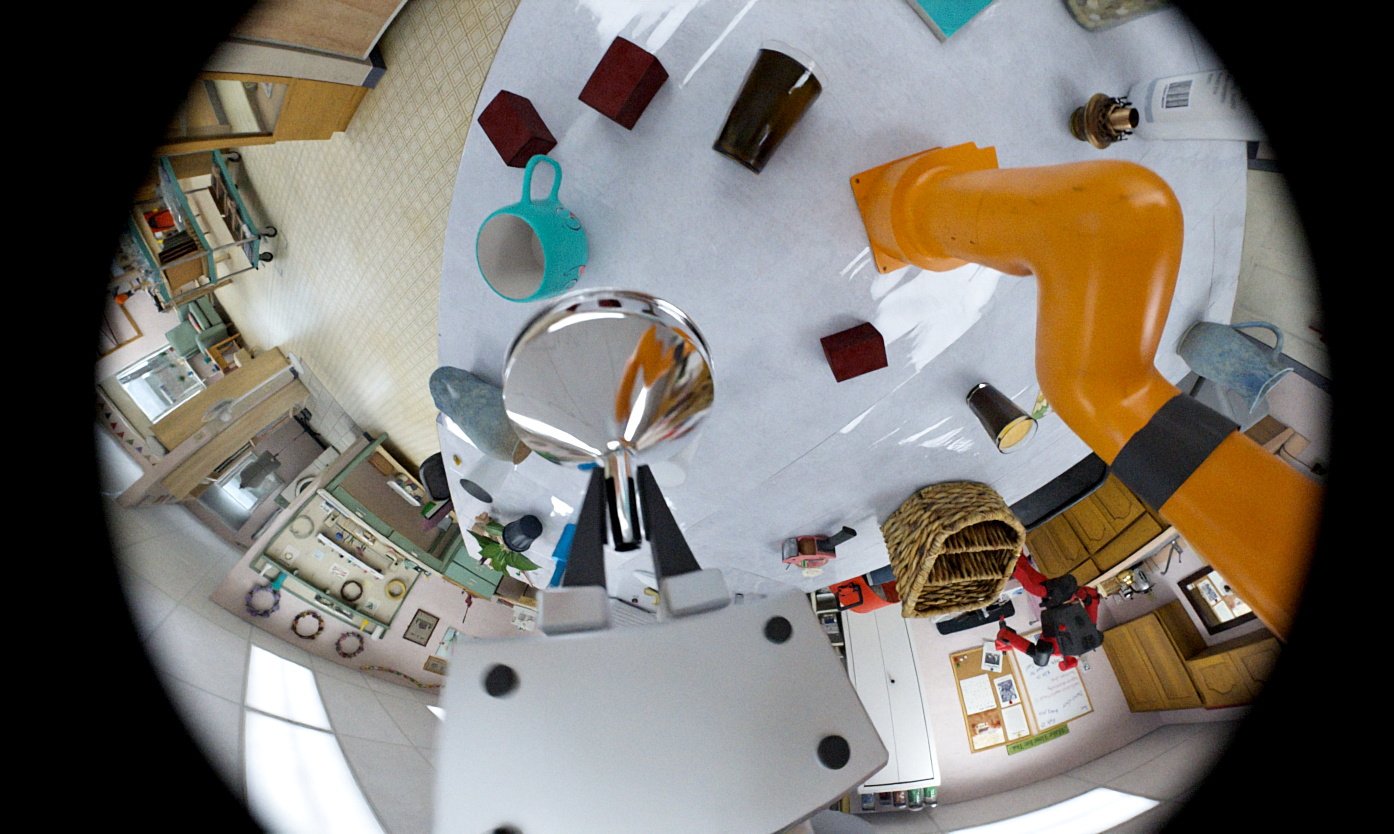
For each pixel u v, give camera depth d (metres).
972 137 0.185
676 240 0.316
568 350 0.112
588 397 0.118
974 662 1.539
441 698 1.810
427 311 1.158
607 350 0.116
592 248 0.326
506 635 3.082
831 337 0.368
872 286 0.326
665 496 0.665
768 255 0.319
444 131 0.618
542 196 0.281
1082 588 0.899
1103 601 1.214
